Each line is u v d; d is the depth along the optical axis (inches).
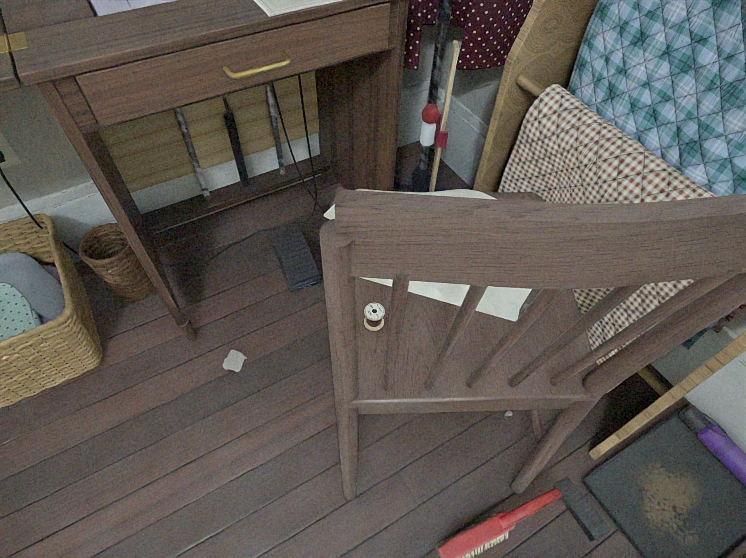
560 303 31.07
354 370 22.77
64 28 27.26
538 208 12.61
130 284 49.06
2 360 38.81
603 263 13.76
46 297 45.12
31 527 38.29
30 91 41.09
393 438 43.36
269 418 44.20
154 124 46.66
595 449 41.70
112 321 50.11
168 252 56.00
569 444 43.42
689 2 25.92
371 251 13.79
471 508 39.95
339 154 54.94
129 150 47.23
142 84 27.81
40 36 26.64
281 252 52.80
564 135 32.19
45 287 45.86
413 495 40.46
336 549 37.87
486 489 40.89
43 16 28.07
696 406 45.62
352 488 37.93
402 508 39.81
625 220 12.42
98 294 52.16
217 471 41.25
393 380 27.48
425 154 56.97
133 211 43.42
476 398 27.00
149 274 39.32
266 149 57.19
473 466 42.03
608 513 39.66
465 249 13.43
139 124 45.90
